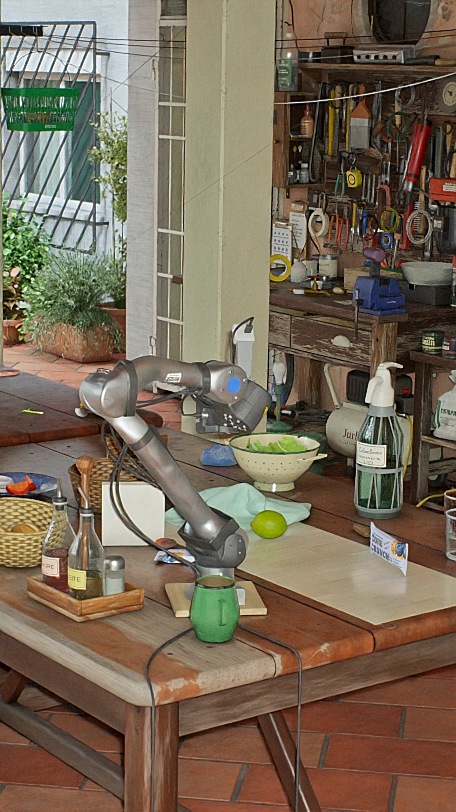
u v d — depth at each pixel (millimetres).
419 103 6957
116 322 9654
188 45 5003
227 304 5035
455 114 6798
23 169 11037
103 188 9959
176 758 2715
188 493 2888
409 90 6996
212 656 2719
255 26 4922
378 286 6401
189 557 3203
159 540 3304
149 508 3308
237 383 2888
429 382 6513
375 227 7254
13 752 4269
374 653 2962
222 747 4324
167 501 3650
